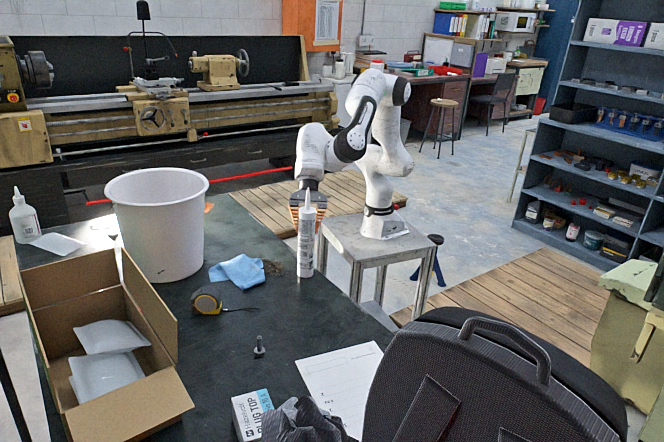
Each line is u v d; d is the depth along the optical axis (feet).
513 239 12.105
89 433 2.378
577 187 12.337
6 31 12.371
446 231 12.313
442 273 10.411
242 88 13.826
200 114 12.666
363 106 4.664
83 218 11.864
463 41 19.150
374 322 3.997
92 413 2.466
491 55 24.123
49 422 2.926
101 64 12.438
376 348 3.702
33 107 10.336
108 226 5.232
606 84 10.579
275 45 15.105
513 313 8.966
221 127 14.486
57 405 2.406
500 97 21.599
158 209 3.953
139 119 11.150
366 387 3.328
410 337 1.934
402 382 2.047
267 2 16.157
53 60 11.782
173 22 14.663
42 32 12.829
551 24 24.917
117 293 3.507
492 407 1.743
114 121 11.469
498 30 23.602
